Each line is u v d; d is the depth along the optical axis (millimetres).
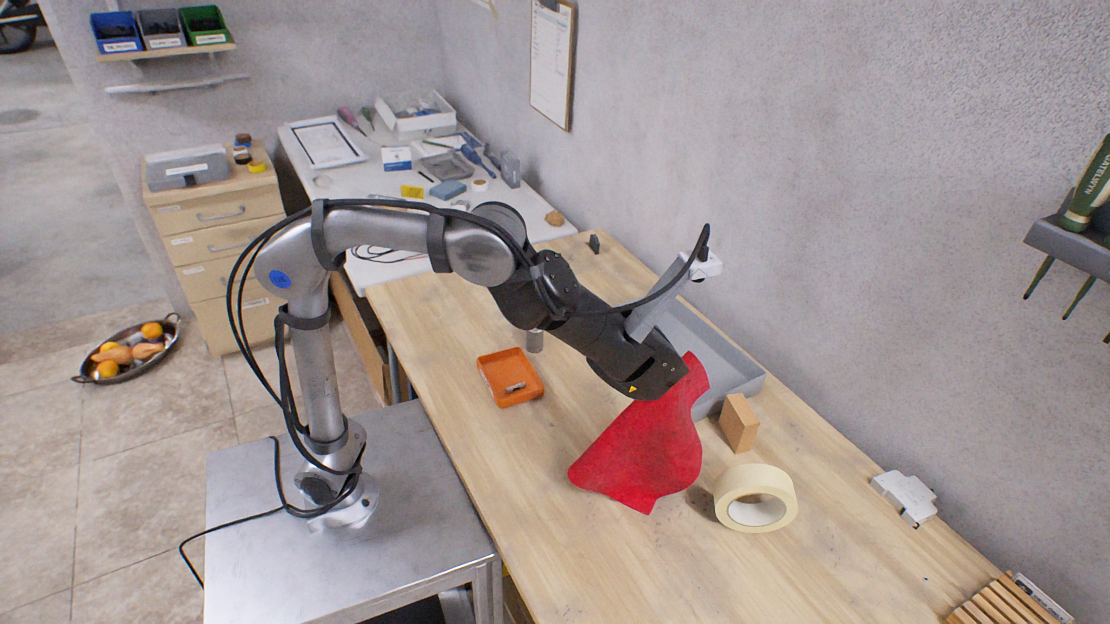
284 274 645
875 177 924
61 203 3201
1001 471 878
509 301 637
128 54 1775
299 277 648
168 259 2337
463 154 2071
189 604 1600
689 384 839
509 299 637
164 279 2373
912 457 1003
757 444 1045
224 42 1878
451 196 1813
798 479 991
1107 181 644
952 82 792
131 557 1695
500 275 609
